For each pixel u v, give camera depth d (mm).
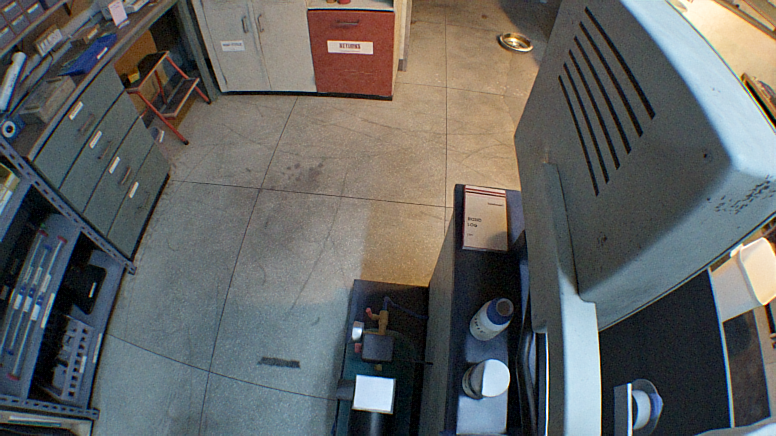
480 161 1834
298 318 1345
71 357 904
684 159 170
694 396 428
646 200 212
